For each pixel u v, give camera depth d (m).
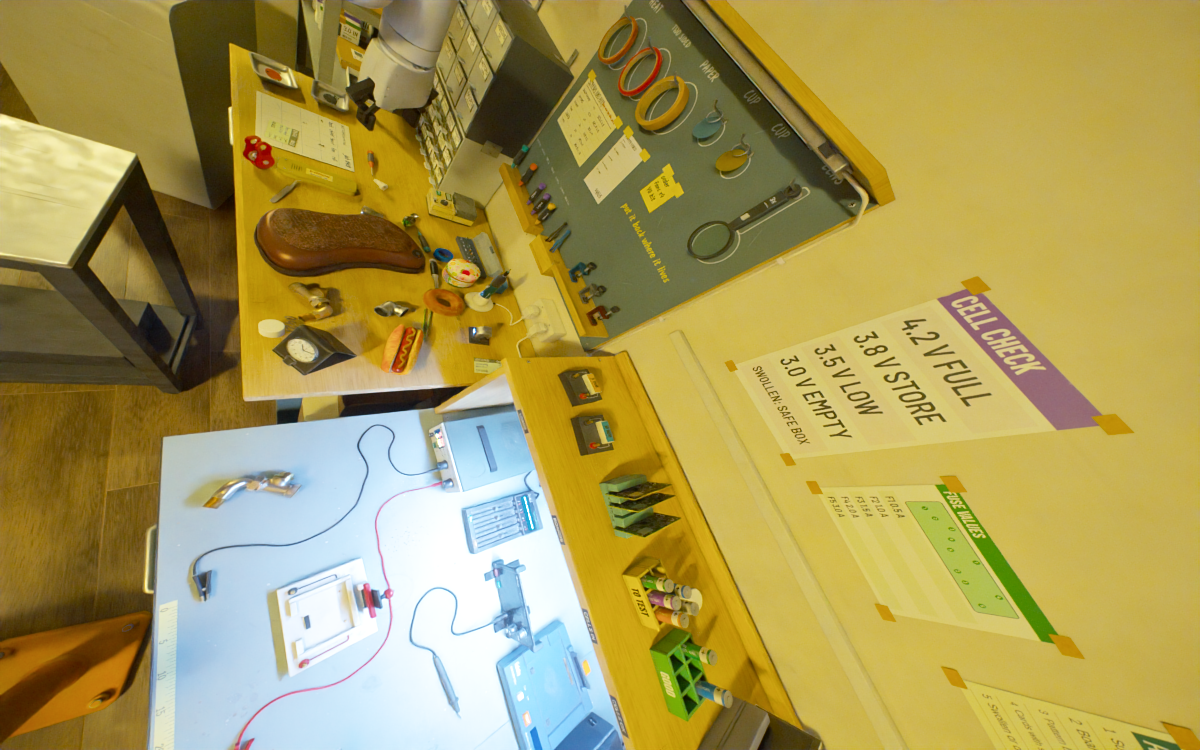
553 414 0.546
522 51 0.730
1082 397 0.325
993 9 0.353
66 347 0.862
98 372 0.937
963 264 0.377
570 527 0.466
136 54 0.921
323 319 0.679
